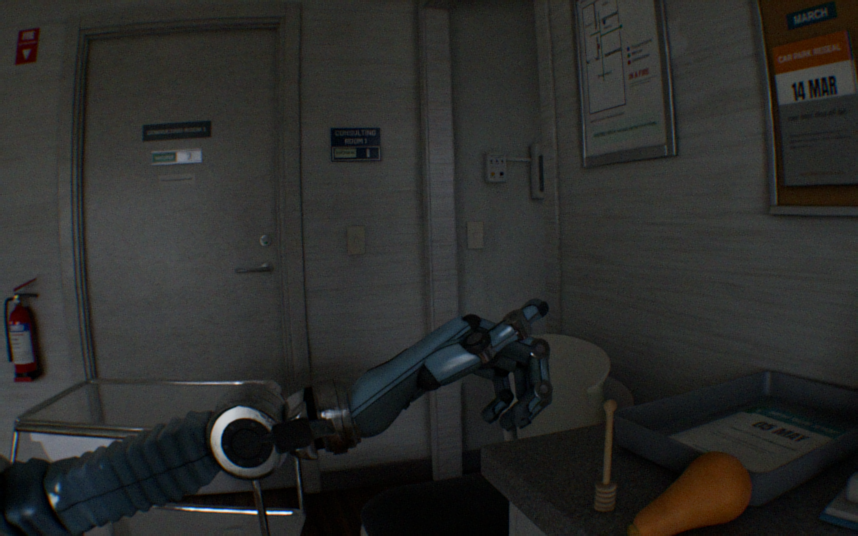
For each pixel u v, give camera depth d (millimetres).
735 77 875
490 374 538
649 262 1159
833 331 729
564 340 1338
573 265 1447
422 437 2683
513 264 2749
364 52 2444
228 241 2394
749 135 865
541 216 2774
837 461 540
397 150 2531
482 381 2752
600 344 1350
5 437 2061
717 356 978
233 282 2415
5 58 1924
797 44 703
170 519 1480
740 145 888
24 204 2033
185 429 428
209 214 2358
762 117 831
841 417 673
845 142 656
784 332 825
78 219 2135
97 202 2193
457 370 463
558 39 1415
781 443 611
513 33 2651
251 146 2387
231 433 426
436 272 2530
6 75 1937
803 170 738
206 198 2347
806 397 739
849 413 665
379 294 2563
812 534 417
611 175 1263
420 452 2687
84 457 434
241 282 2426
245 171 2390
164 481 422
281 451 373
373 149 2487
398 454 2654
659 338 1140
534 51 2693
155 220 2285
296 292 2434
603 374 1102
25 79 1973
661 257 1121
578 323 1440
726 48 883
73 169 2095
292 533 1457
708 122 955
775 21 751
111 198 2213
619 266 1261
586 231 1380
